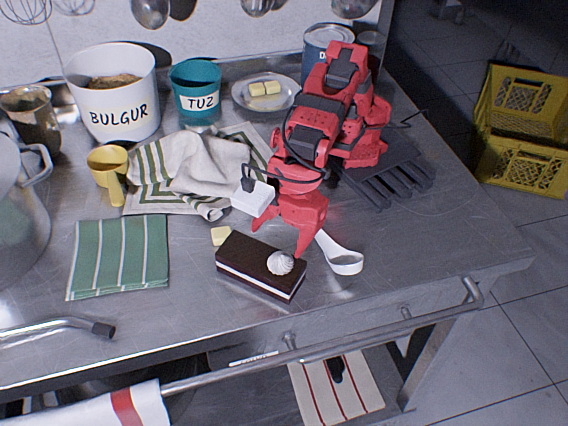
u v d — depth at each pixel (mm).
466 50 2926
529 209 2019
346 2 765
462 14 3109
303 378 1301
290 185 542
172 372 1165
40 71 920
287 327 665
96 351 604
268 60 1019
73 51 911
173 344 614
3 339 612
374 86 1033
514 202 2045
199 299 660
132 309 647
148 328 628
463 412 1435
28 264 675
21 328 606
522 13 2550
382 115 787
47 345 608
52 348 606
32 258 680
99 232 725
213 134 890
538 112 2423
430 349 1023
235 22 963
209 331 627
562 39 2339
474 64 2816
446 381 1500
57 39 886
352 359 1343
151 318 638
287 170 533
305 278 687
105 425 592
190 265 699
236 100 957
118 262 692
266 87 983
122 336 619
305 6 981
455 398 1464
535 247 1878
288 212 556
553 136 2351
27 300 652
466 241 743
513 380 1507
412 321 661
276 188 554
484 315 1664
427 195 810
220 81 922
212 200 779
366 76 634
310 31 955
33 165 836
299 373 1310
